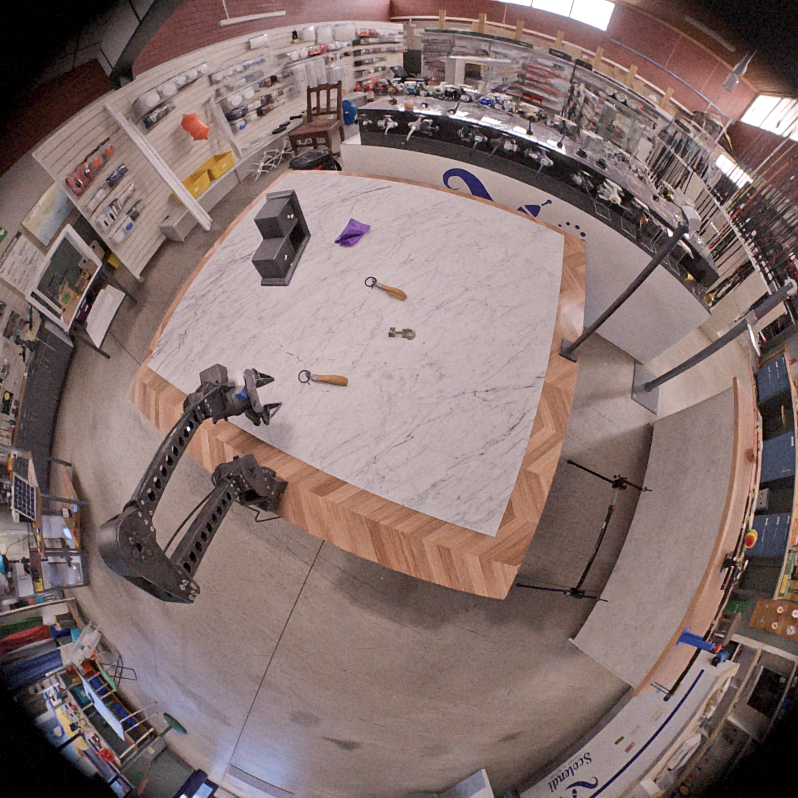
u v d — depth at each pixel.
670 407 1.563
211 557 1.307
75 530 1.006
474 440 0.734
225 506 0.461
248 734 0.677
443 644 1.202
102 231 1.028
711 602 0.379
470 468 0.715
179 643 1.022
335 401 0.760
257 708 0.891
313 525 0.677
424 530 0.677
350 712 0.990
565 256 0.914
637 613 0.777
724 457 0.686
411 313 0.829
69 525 0.998
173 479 1.428
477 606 1.272
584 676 1.002
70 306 1.021
